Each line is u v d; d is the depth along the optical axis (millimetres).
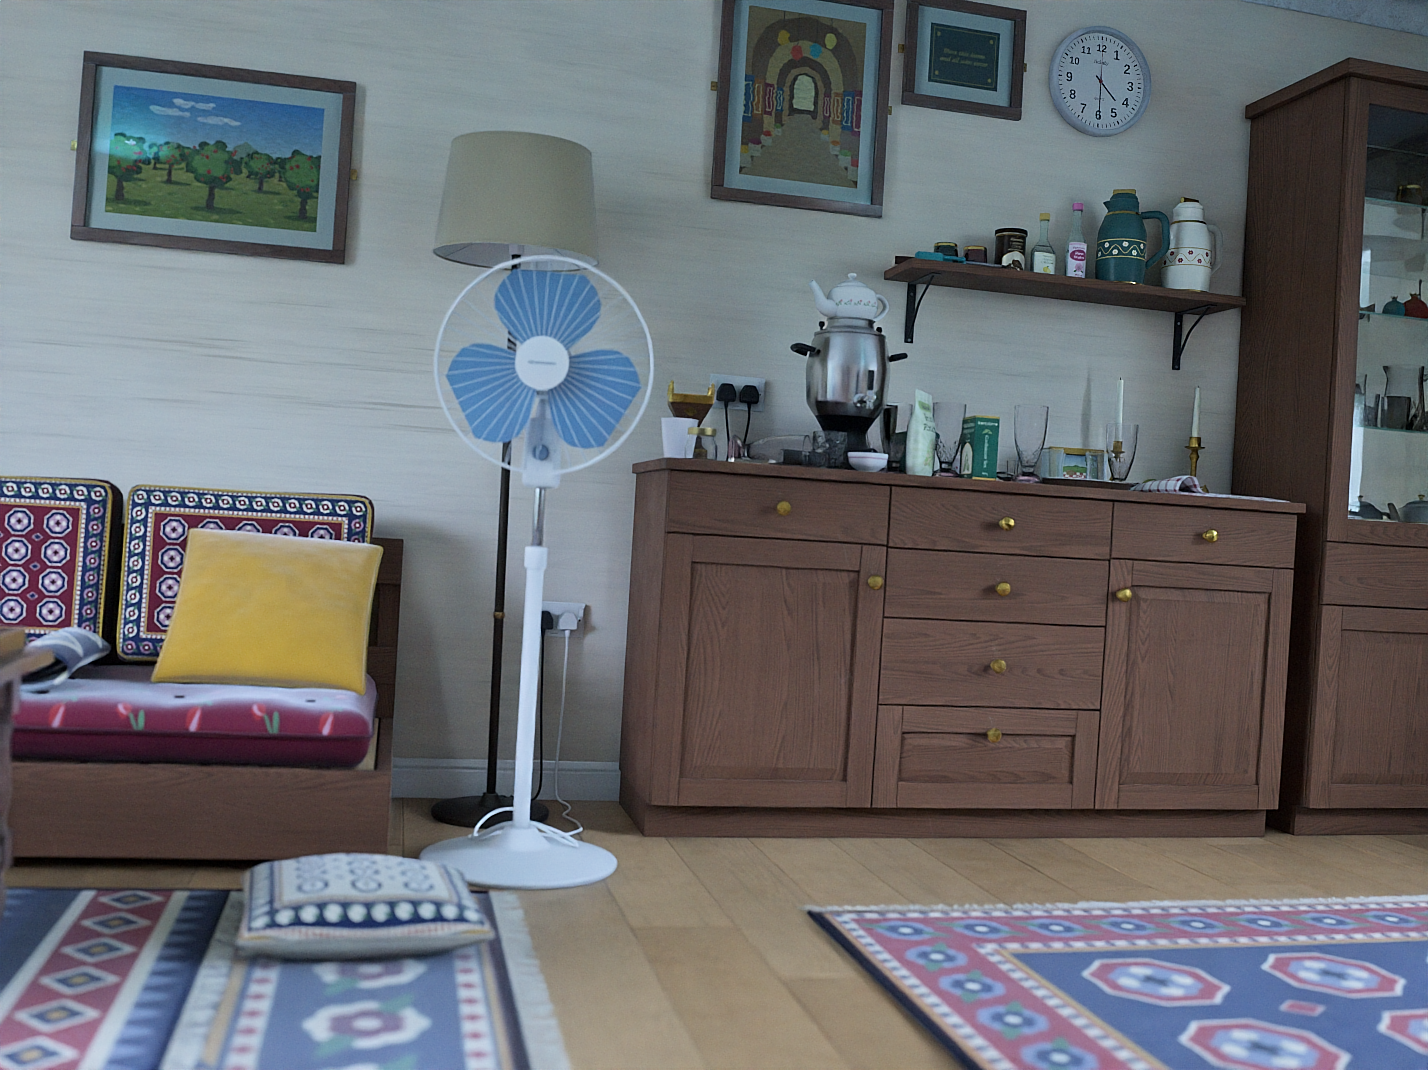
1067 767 3203
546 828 2745
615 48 3370
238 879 2463
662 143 3402
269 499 3004
